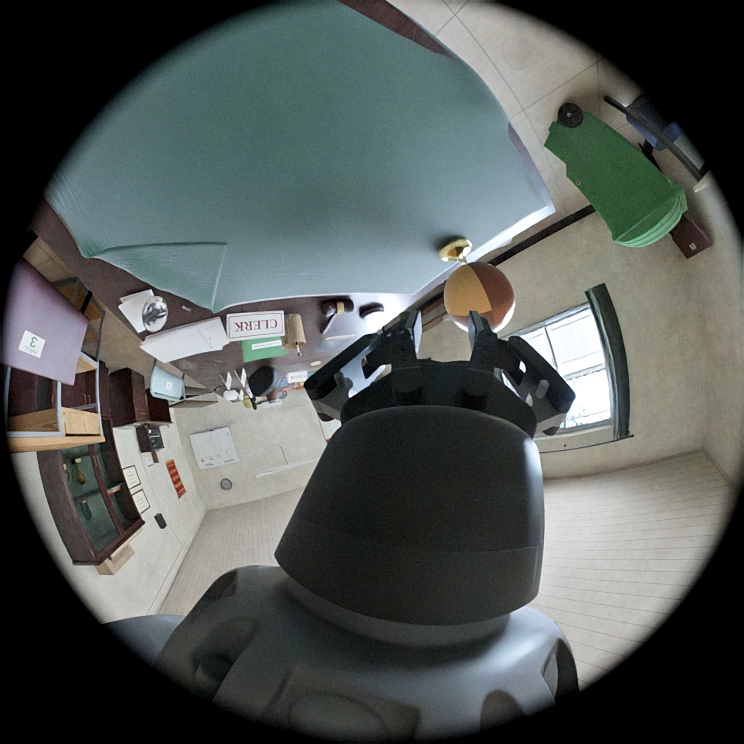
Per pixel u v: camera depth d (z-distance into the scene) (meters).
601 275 0.981
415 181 0.252
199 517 2.108
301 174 0.183
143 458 1.194
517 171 0.196
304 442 4.784
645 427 0.615
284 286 0.471
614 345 0.996
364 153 0.174
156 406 1.918
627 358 0.885
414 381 0.078
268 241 0.298
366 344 0.123
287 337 0.618
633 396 0.817
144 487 0.911
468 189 0.275
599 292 1.023
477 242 0.493
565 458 1.595
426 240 0.454
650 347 0.586
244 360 0.881
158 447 1.569
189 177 0.076
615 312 0.903
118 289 0.107
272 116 0.063
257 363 1.017
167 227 0.118
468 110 0.080
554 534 0.874
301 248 0.359
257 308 0.515
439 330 3.063
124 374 0.952
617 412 0.939
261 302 0.495
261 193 0.185
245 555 1.469
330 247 0.391
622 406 0.920
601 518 0.573
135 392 1.090
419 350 3.495
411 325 0.138
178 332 0.371
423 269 0.611
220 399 3.881
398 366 0.092
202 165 0.075
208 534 1.730
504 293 0.400
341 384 0.103
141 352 1.069
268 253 0.330
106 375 0.589
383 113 0.101
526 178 0.209
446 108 0.085
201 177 0.091
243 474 3.686
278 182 0.180
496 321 0.434
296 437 4.712
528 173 0.193
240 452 3.826
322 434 5.091
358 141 0.148
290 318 0.630
